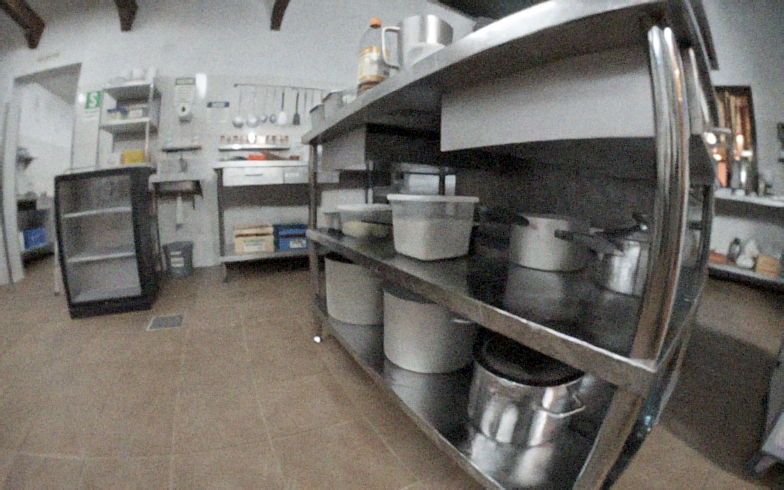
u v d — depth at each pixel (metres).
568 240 0.375
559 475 0.407
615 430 0.258
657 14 0.174
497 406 0.514
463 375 0.772
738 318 1.261
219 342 1.235
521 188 1.217
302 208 3.013
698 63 0.223
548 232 0.609
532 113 0.401
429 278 0.562
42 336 0.839
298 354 1.220
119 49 1.671
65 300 1.329
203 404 0.804
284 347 1.268
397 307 0.789
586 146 0.440
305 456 0.674
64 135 3.083
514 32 0.308
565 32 0.267
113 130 1.725
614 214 0.880
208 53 2.197
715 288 1.924
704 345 1.062
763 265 1.564
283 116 2.687
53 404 0.505
